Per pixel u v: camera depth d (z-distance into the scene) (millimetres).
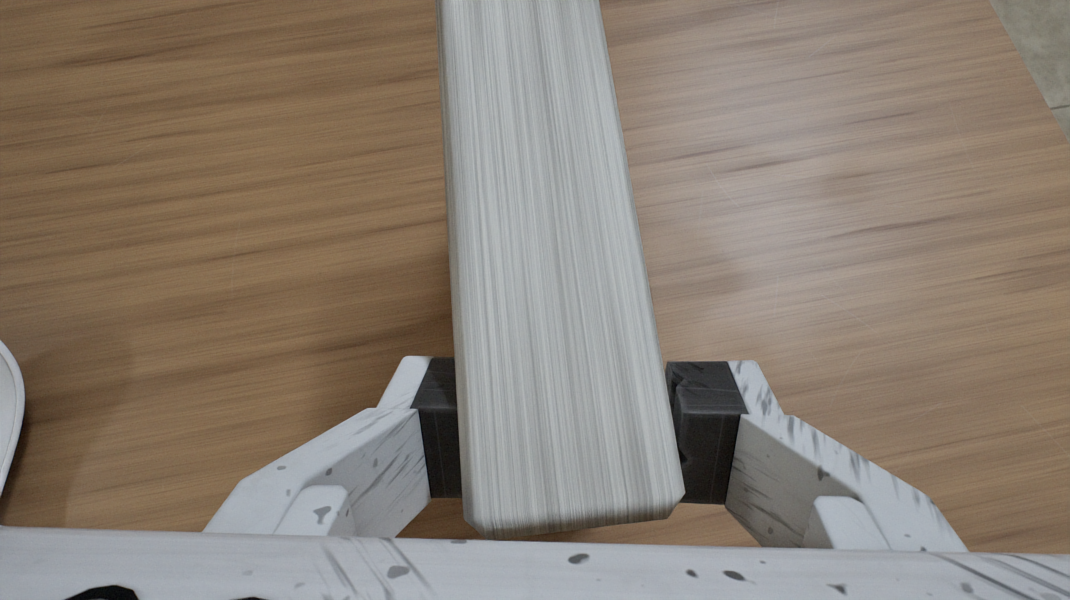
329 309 215
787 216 227
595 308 83
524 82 95
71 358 209
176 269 220
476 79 96
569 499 74
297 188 232
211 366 208
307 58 253
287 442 199
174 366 208
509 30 99
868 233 225
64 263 221
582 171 90
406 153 237
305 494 66
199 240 224
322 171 234
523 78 96
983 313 214
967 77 249
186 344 211
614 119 95
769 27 258
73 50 255
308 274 220
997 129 240
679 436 85
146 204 230
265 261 221
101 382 206
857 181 232
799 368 207
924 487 194
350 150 237
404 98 246
